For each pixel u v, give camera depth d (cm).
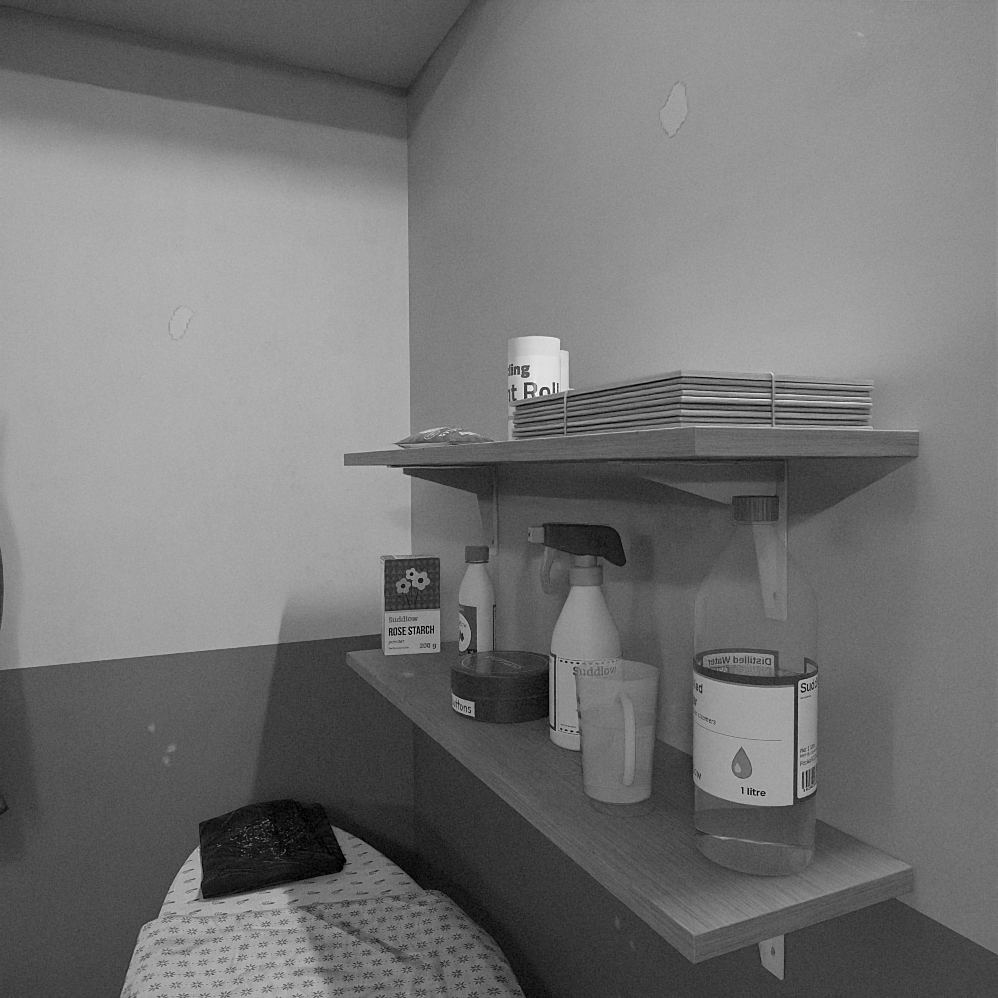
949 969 53.3
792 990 66.0
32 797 126.4
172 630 134.4
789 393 52.7
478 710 87.6
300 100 140.5
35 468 125.2
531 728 85.3
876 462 57.6
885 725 57.4
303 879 112.4
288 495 141.8
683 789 68.9
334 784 146.9
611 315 88.3
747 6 68.3
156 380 132.2
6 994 125.8
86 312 127.5
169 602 134.1
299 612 143.3
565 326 97.4
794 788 53.5
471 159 122.2
